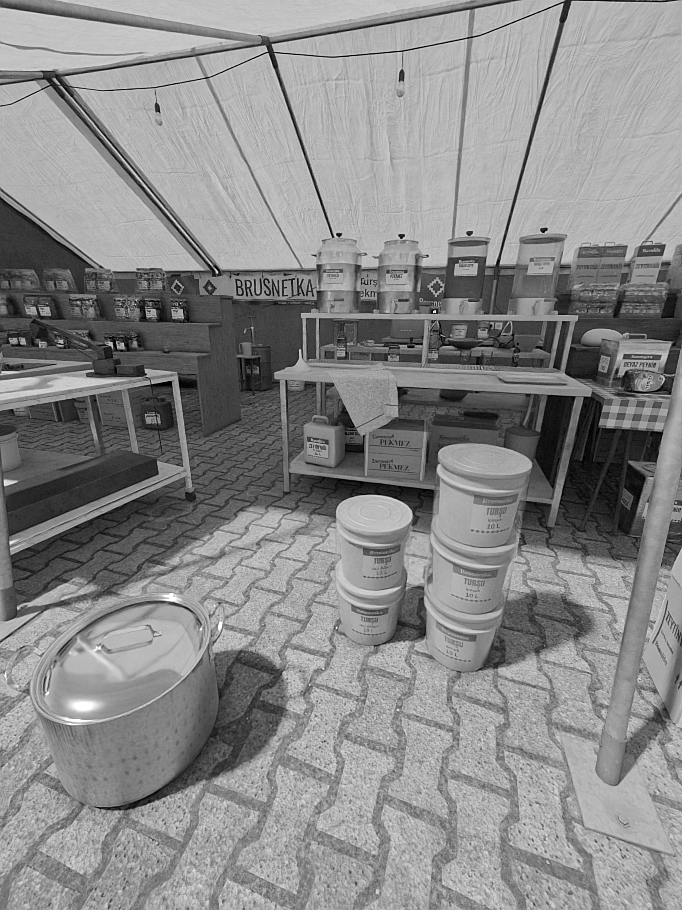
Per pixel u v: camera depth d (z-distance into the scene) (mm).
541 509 2356
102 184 4528
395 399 2066
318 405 2959
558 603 1593
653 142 3214
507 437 2387
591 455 2409
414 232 4540
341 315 2440
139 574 1738
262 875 827
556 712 1162
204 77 3222
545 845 878
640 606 903
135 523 2149
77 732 830
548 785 986
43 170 4430
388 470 2302
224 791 967
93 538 2013
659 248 2665
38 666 948
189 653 982
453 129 3334
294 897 798
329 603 1579
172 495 2474
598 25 2592
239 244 5201
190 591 1636
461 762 1031
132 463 2117
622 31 2601
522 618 1512
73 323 3808
